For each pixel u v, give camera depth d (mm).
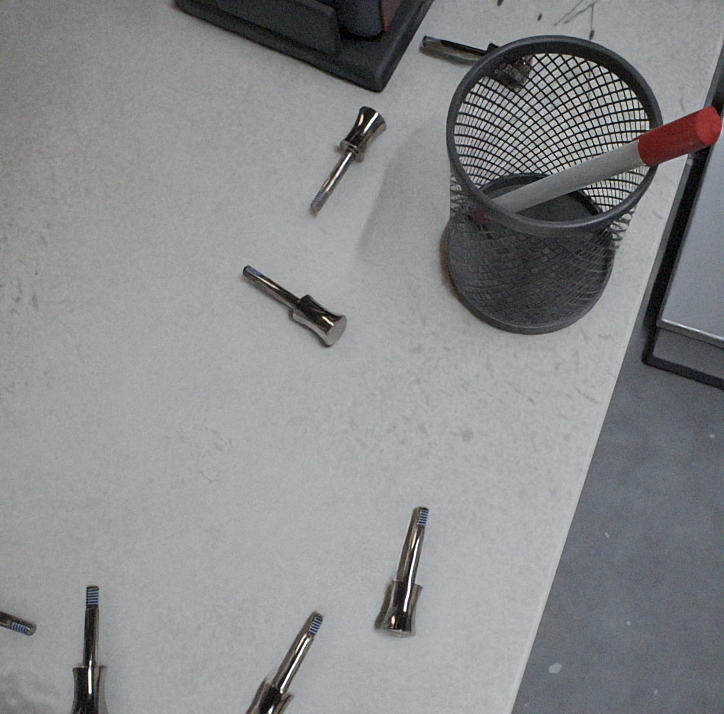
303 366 370
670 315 1278
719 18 412
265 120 398
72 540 352
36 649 342
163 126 397
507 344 373
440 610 346
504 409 366
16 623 335
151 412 365
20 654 341
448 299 377
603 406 366
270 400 366
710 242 1306
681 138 257
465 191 286
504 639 343
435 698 338
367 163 393
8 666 340
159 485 358
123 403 366
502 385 368
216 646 342
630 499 1294
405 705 337
